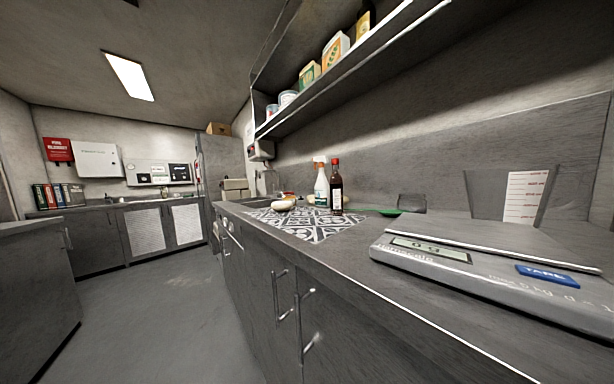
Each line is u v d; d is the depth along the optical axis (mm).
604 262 188
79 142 1713
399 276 187
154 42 1023
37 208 1505
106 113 1881
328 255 251
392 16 364
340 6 604
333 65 511
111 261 1750
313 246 289
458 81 453
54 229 952
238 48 1109
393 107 596
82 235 1606
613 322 98
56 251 943
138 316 1116
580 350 101
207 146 1812
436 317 131
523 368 94
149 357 836
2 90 1356
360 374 218
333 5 599
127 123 2043
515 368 94
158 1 803
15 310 697
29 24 870
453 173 477
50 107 1661
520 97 375
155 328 1010
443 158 491
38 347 766
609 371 90
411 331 139
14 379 657
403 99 567
